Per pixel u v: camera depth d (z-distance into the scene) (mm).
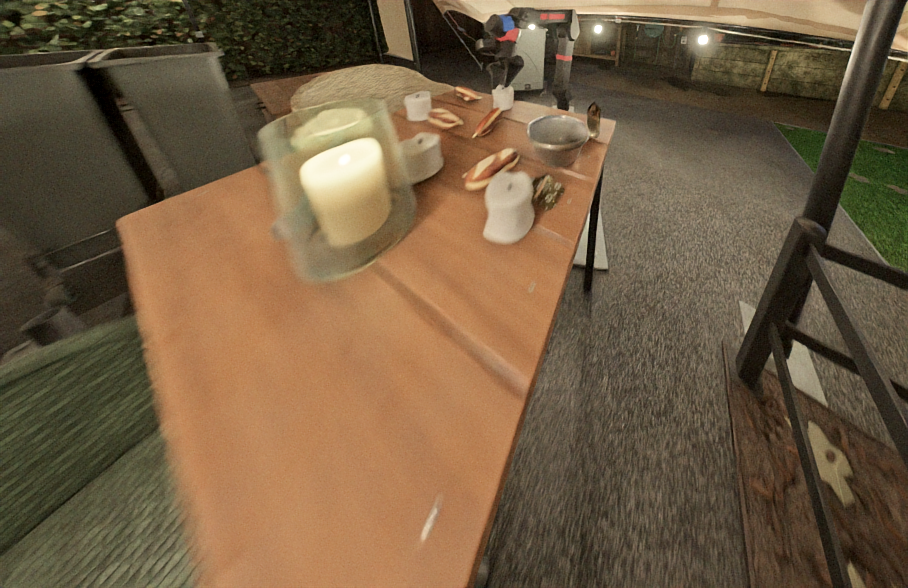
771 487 495
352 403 188
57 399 290
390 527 143
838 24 992
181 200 382
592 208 745
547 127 568
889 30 471
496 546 444
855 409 606
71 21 2174
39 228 756
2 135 689
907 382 652
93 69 876
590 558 436
